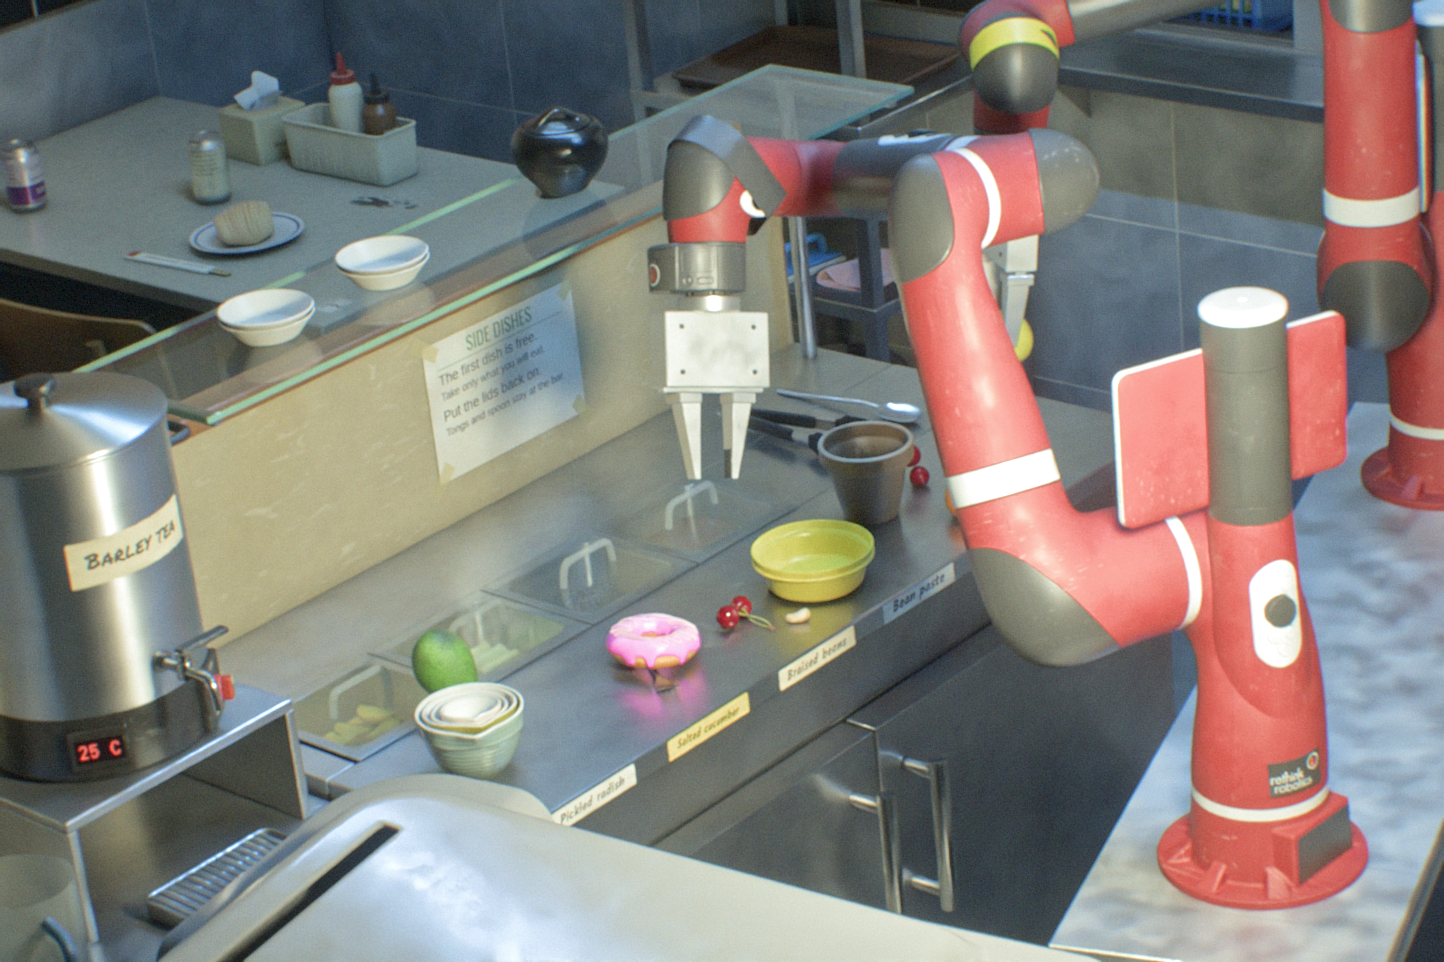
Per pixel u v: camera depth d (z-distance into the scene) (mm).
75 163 6073
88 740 3323
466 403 4111
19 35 6146
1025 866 4168
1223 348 3149
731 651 3745
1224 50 5327
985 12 3838
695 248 3577
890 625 3932
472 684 3573
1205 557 3274
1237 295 3176
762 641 3760
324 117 5945
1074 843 4244
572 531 4078
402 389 4025
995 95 3752
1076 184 3322
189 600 3371
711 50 6035
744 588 3888
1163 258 5538
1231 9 5699
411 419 4047
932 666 3996
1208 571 3275
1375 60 3749
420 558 4049
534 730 3619
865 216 3594
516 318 4147
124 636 3301
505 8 6346
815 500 4092
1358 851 3385
